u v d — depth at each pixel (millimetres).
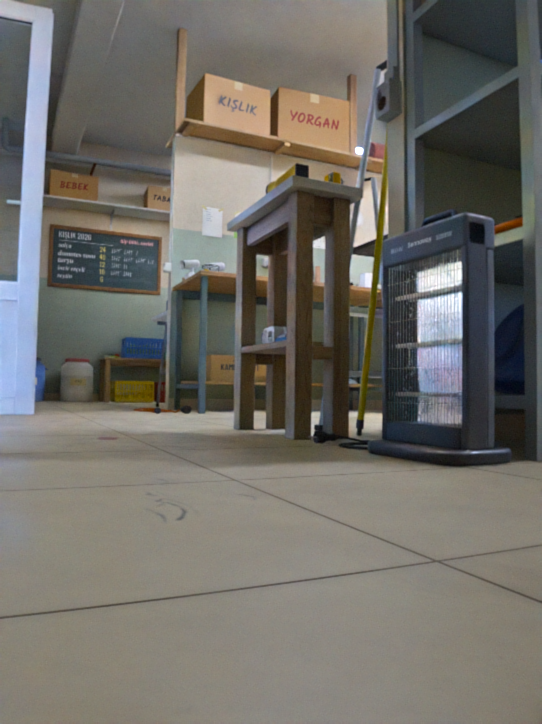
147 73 4827
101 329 6218
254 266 2158
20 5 2839
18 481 869
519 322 1523
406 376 1322
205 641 327
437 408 1230
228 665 298
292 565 476
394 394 1356
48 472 970
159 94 5183
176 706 257
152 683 277
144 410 3630
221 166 4264
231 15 4043
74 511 668
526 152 1278
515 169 1852
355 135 4777
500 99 1406
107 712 250
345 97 5195
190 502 738
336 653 314
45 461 1113
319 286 3823
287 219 1838
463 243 1174
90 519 629
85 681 277
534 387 1242
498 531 599
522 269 1598
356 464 1153
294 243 1746
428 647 322
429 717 250
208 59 4611
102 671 288
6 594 392
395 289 1367
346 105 4539
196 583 427
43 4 3909
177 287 3948
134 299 6377
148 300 6441
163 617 361
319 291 4014
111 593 401
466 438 1152
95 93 5163
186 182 4148
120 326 6303
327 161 4623
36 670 286
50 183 5755
